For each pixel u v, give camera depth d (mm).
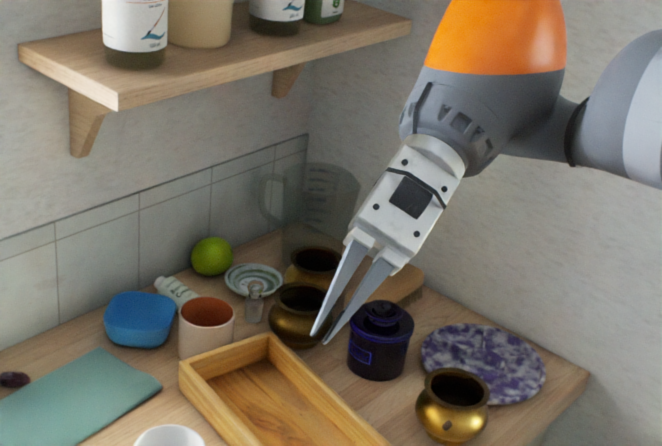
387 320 1280
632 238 1276
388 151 1526
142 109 1314
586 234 1323
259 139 1544
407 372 1341
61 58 1079
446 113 818
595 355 1378
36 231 1248
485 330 1431
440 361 1365
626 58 743
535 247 1389
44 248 1272
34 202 1234
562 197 1330
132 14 1027
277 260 1582
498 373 1339
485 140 820
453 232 1487
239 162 1518
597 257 1323
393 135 1507
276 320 1341
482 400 1184
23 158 1191
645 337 1311
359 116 1544
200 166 1459
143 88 1028
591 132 770
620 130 740
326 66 1558
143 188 1381
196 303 1320
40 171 1220
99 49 1120
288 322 1331
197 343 1268
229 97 1444
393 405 1272
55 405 1189
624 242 1286
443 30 866
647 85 720
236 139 1499
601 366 1378
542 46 840
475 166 840
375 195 802
